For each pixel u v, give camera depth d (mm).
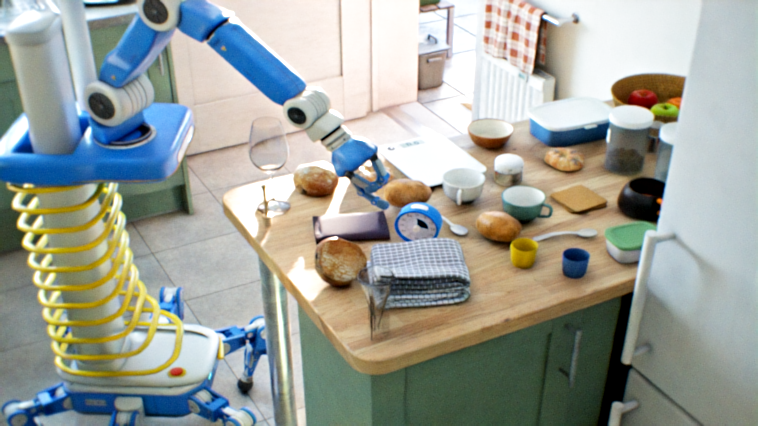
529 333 1978
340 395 2019
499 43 3237
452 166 2333
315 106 1987
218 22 1964
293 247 2080
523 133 2510
